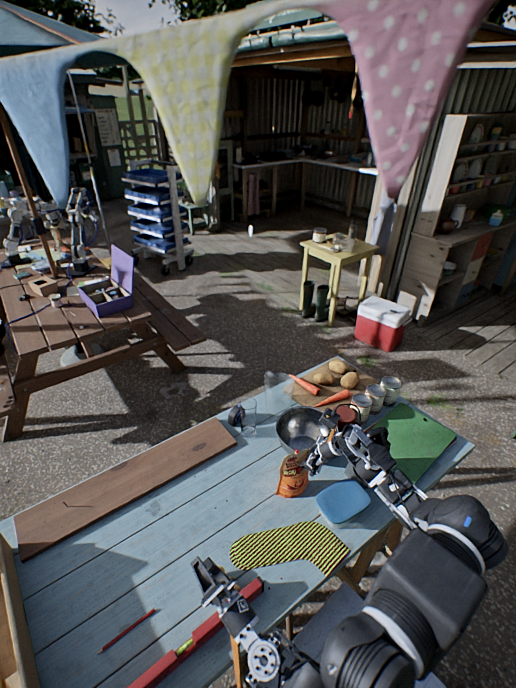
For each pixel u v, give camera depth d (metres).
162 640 0.865
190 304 3.818
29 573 0.987
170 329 2.597
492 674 1.383
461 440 1.358
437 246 3.036
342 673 0.483
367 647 0.492
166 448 1.308
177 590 0.952
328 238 3.351
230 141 5.583
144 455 1.283
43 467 2.158
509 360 3.002
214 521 1.105
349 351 3.113
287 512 1.127
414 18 0.339
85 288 2.324
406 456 1.267
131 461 1.262
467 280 3.474
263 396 1.559
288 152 6.921
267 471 1.250
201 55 0.413
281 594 0.943
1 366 2.252
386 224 3.486
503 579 1.653
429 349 3.133
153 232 4.269
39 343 1.930
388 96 0.376
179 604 0.926
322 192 7.002
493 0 0.316
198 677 0.810
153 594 0.944
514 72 3.028
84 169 6.978
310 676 0.604
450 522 0.633
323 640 1.093
